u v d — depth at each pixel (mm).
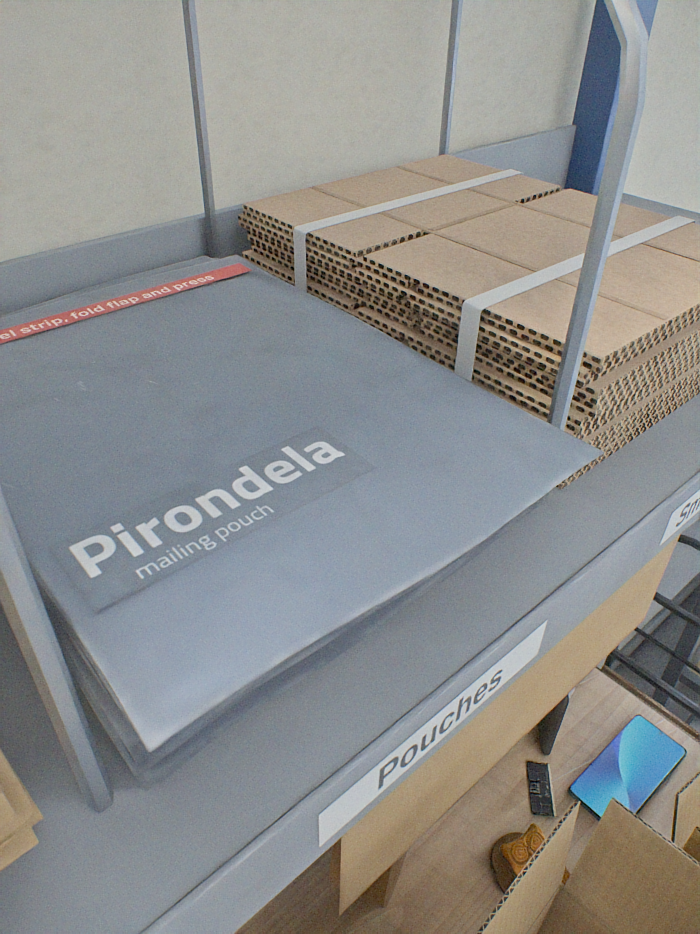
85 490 250
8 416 287
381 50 522
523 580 290
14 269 395
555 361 307
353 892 574
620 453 360
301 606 210
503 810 857
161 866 201
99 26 390
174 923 191
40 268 404
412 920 761
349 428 283
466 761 612
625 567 329
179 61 428
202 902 196
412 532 236
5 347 332
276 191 519
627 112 228
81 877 198
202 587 215
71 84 394
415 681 251
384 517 241
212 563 223
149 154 443
